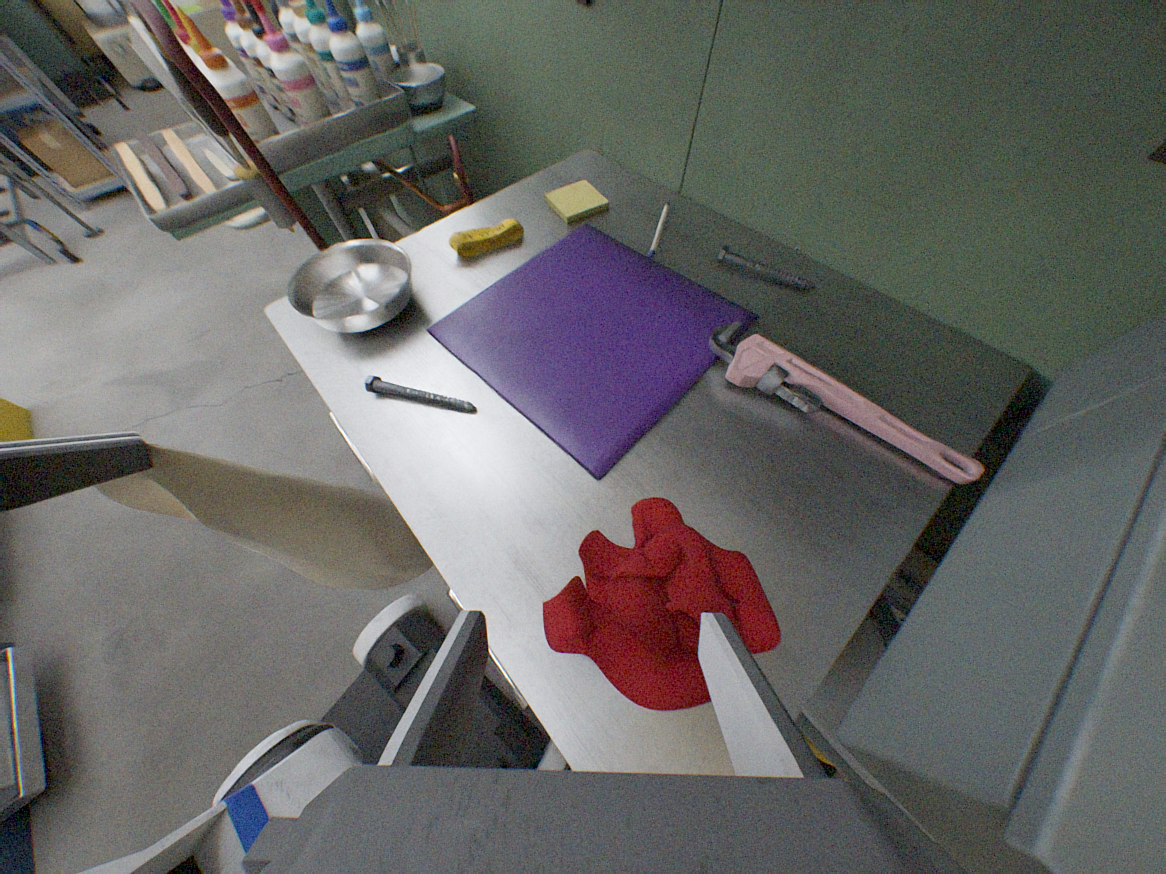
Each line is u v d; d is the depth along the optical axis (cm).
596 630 27.5
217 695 103.3
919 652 23.5
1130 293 31.9
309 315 44.0
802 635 27.9
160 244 212.6
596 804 6.0
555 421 37.3
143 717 101.5
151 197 61.0
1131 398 26.0
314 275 47.0
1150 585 16.3
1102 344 34.8
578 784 6.3
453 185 114.7
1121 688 14.6
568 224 54.9
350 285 48.1
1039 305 36.4
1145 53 25.5
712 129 49.1
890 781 21.2
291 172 64.7
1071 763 13.6
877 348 41.1
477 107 83.1
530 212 56.8
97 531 128.5
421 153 118.0
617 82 55.0
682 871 5.3
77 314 185.3
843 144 40.1
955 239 38.0
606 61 54.4
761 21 39.1
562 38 57.4
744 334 42.9
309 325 46.4
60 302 190.4
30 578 121.4
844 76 37.0
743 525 32.1
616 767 24.5
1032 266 35.2
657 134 55.2
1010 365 39.3
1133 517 19.3
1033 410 40.2
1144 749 13.7
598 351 41.9
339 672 104.9
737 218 53.8
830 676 57.6
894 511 32.2
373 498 41.0
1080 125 28.9
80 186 228.5
